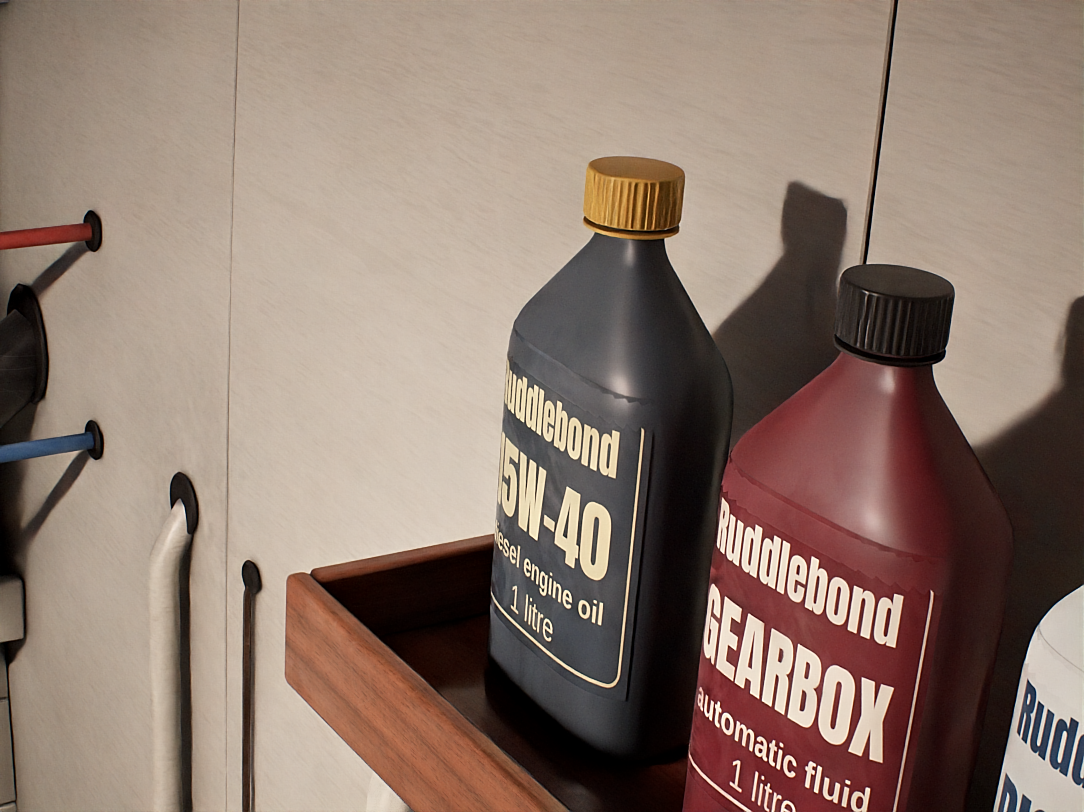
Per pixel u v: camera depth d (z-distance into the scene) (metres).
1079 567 0.716
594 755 0.804
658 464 0.754
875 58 0.773
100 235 1.558
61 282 1.666
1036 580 0.736
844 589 0.649
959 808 0.679
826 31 0.795
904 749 0.652
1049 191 0.704
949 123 0.743
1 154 1.773
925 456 0.638
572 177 0.970
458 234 1.073
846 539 0.645
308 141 1.216
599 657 0.787
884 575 0.636
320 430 1.257
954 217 0.748
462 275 1.075
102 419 1.620
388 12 1.107
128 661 1.651
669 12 0.884
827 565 0.653
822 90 0.803
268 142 1.267
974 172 0.735
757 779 0.700
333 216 1.200
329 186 1.199
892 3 0.760
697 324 0.765
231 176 1.324
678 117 0.889
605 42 0.930
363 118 1.149
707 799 0.728
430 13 1.067
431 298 1.108
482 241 1.052
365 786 1.276
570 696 0.804
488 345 1.062
